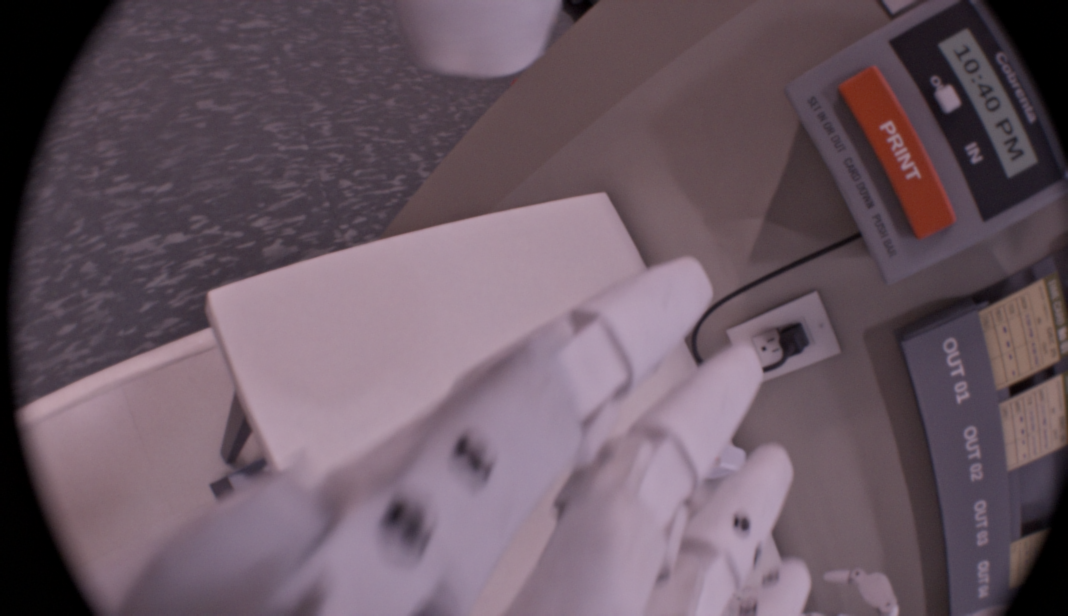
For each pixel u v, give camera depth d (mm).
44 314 556
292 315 273
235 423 457
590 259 488
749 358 85
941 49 206
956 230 247
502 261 408
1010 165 200
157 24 866
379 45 1452
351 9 1422
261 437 239
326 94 1238
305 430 254
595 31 498
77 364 597
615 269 510
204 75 965
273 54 1144
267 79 1109
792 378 486
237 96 1029
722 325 524
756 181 449
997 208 218
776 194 439
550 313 423
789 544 539
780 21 369
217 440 777
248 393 238
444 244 374
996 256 301
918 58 222
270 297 266
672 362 518
